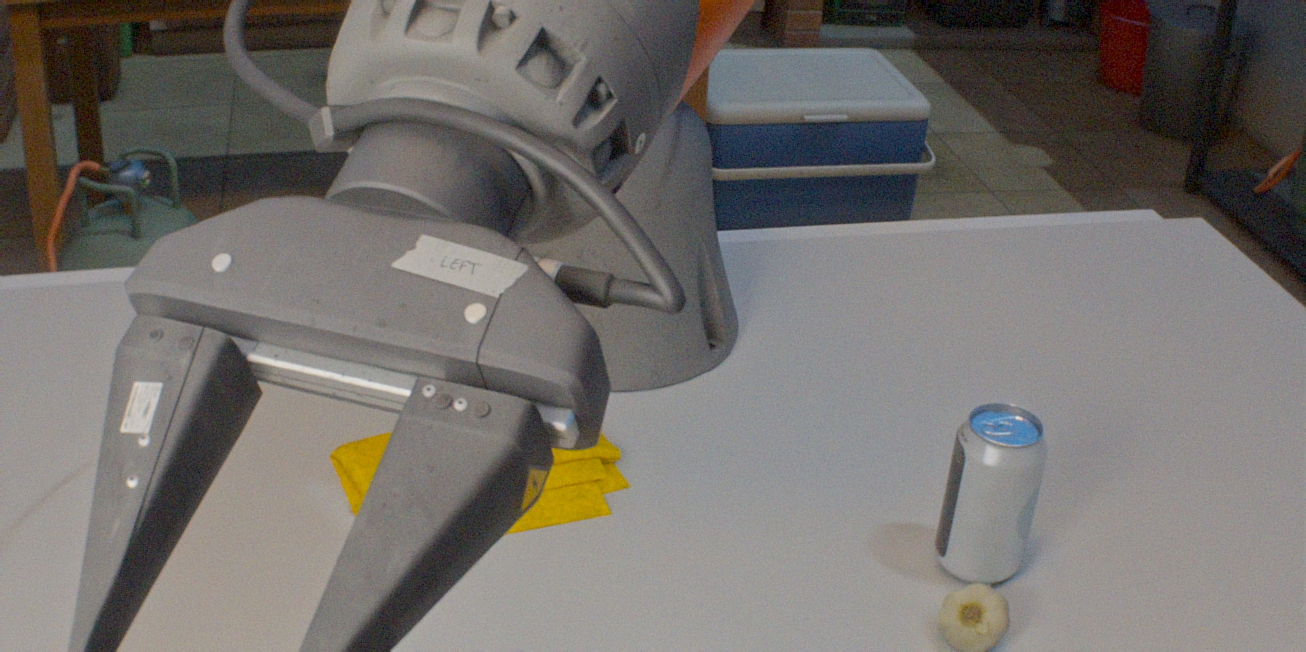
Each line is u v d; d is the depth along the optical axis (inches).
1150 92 171.13
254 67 17.76
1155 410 49.80
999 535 39.89
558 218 17.57
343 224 15.72
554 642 38.20
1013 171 158.68
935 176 155.99
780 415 48.36
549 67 16.14
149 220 98.28
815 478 45.35
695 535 42.55
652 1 17.10
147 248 96.53
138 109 161.14
